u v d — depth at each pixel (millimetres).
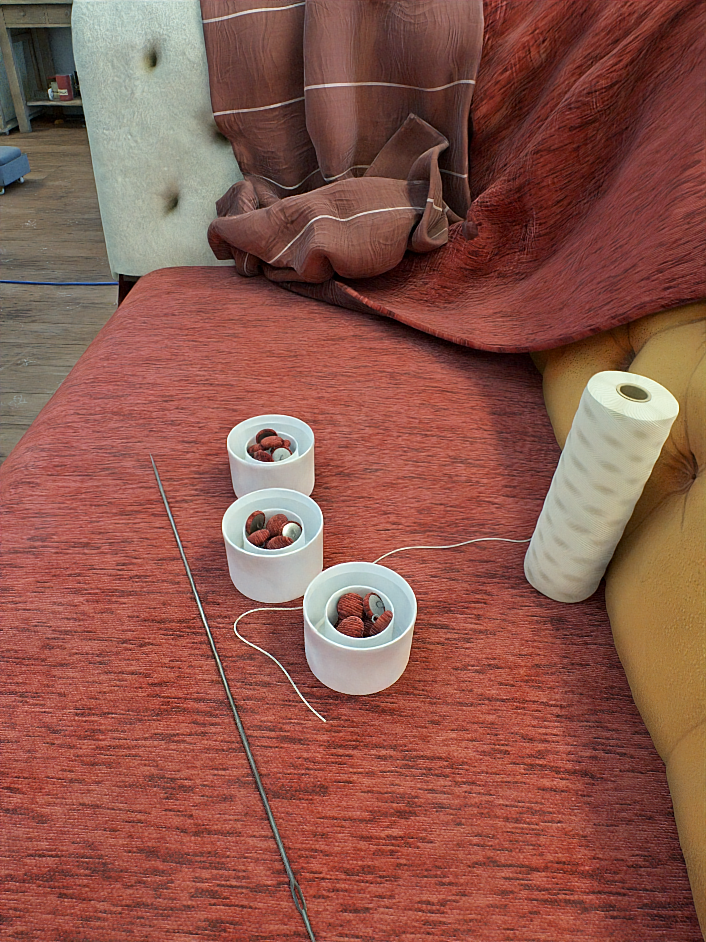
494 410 693
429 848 356
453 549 534
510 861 352
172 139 877
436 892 338
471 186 876
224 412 671
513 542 544
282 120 839
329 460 614
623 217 603
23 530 544
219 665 439
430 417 674
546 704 430
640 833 369
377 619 418
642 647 424
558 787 387
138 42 812
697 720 370
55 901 329
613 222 621
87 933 318
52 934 318
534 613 488
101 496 574
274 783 381
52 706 418
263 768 388
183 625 467
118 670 439
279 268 892
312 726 410
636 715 429
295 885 337
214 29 797
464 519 562
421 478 601
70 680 433
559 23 741
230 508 489
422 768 391
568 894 341
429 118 823
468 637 467
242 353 768
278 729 408
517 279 796
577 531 456
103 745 398
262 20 780
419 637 464
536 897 339
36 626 466
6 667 441
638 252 544
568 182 722
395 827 363
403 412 677
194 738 402
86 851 349
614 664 458
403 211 802
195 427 651
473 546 537
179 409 676
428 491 588
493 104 788
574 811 376
